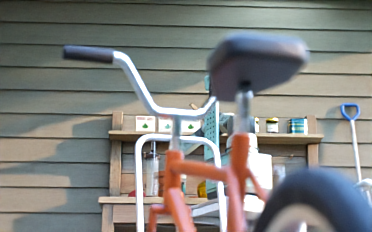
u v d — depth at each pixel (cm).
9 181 412.3
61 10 447.6
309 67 443.9
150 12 450.4
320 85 440.9
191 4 452.9
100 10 449.1
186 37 446.2
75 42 440.9
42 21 444.0
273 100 436.7
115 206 355.3
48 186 412.3
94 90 431.8
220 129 356.5
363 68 445.6
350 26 454.0
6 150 418.1
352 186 68.1
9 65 433.9
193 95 435.2
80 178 415.2
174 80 437.1
